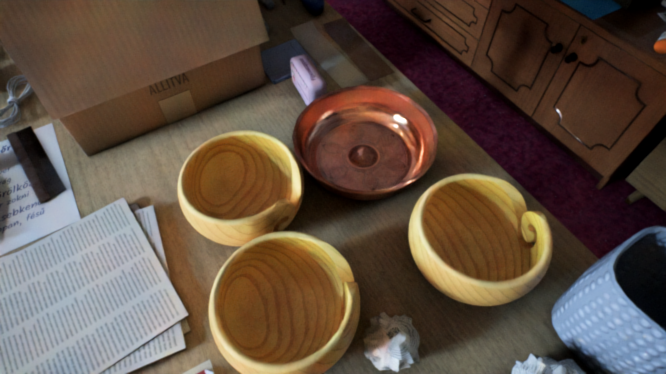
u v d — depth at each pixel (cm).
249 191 55.3
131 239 51.5
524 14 142.2
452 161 59.3
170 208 55.4
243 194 55.0
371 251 51.1
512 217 48.9
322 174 58.2
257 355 41.7
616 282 34.6
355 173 58.2
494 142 161.8
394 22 210.3
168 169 59.3
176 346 44.0
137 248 50.7
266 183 55.7
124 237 51.7
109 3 46.5
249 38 55.1
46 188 57.2
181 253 51.4
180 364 43.7
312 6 79.4
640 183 131.1
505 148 159.9
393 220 53.7
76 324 45.3
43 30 44.6
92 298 47.1
